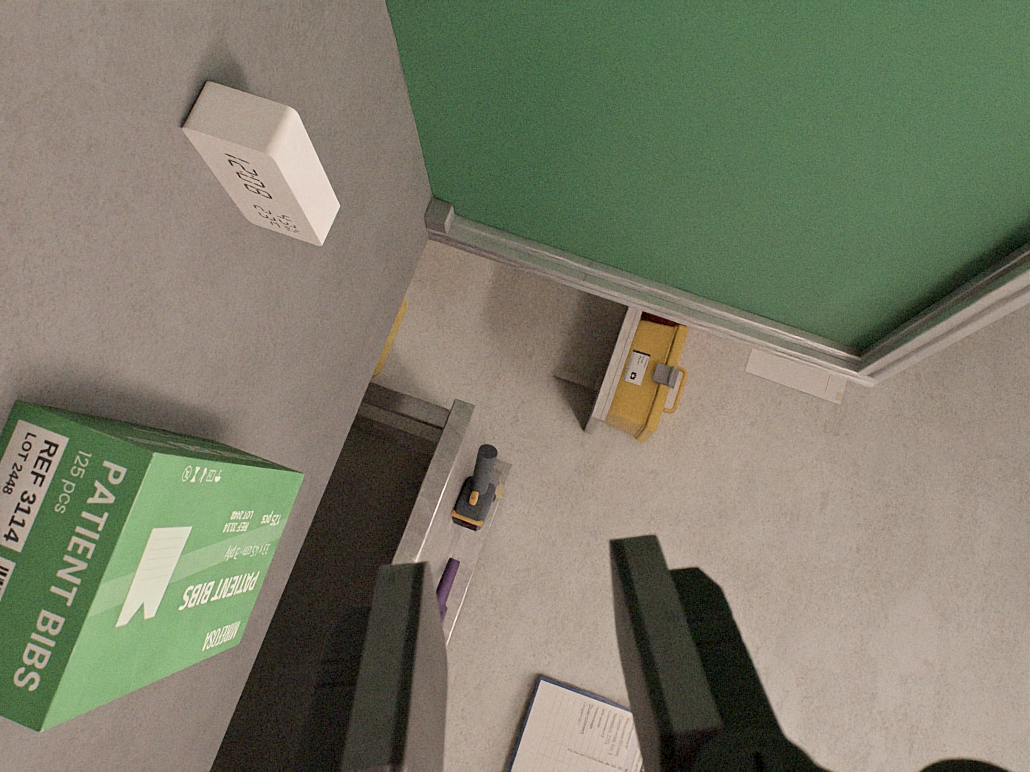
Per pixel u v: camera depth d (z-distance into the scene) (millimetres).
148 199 537
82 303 506
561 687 1811
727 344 2028
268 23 607
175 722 920
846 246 944
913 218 843
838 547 1906
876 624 1864
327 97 753
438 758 103
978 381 2000
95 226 493
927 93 667
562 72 819
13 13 381
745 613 1872
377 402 1390
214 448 664
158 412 646
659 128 852
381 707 88
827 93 710
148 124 510
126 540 469
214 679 1004
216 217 631
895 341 1105
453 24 806
